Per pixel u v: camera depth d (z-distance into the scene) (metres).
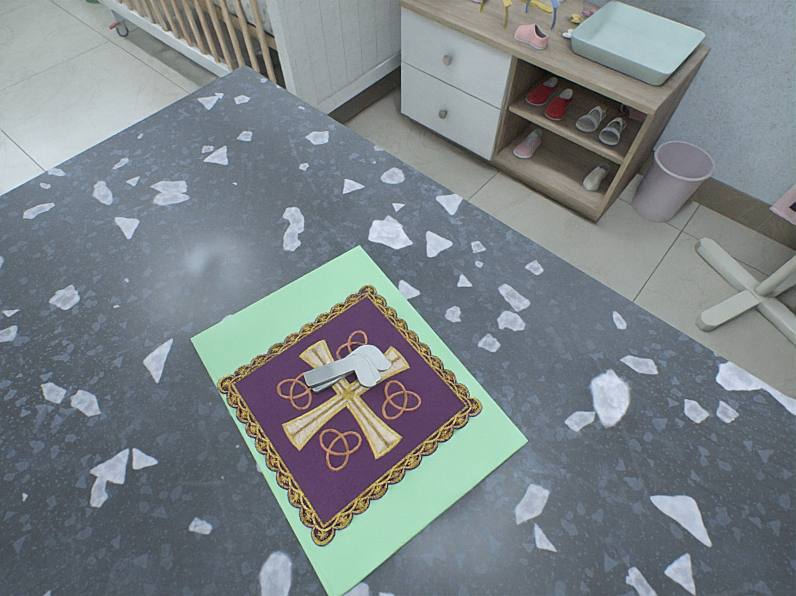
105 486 0.327
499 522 0.315
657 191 1.377
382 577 0.298
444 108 1.512
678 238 1.435
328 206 0.472
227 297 0.413
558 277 0.425
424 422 0.341
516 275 0.426
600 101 1.382
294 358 0.368
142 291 0.416
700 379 0.371
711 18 1.179
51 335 0.392
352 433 0.336
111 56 1.967
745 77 1.213
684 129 1.400
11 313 0.403
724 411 0.357
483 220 0.462
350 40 1.428
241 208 0.470
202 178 0.493
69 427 0.350
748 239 1.434
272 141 0.526
